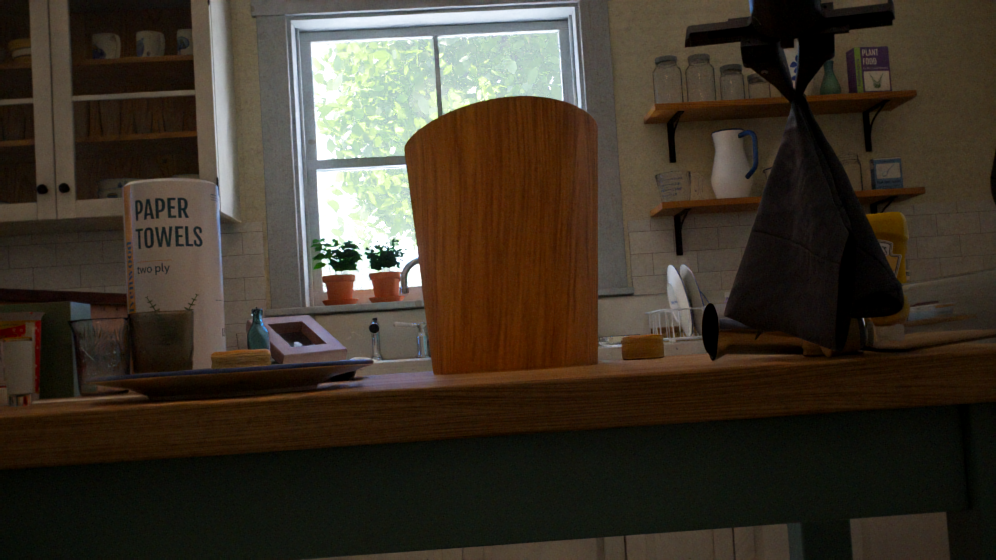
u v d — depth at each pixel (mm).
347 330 3548
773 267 974
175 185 1412
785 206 970
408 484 942
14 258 3539
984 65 3745
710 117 3621
